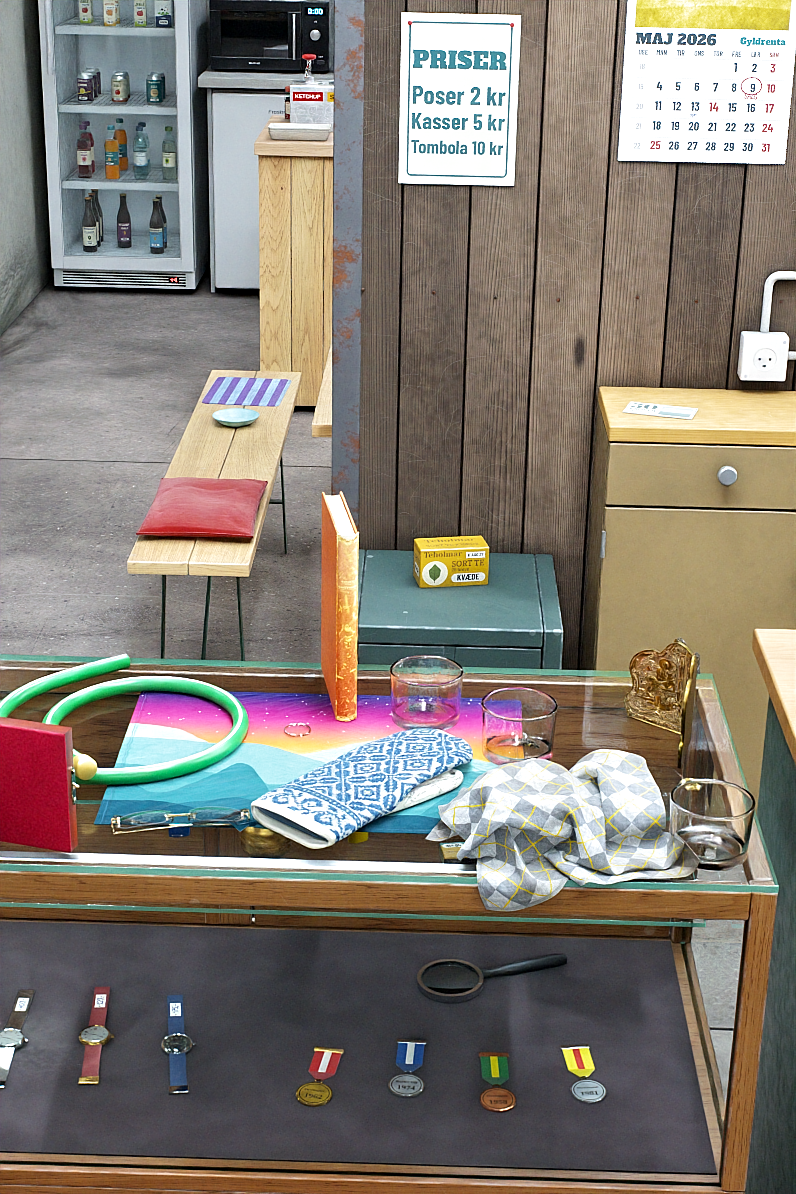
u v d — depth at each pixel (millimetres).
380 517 3670
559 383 3561
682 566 3413
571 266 3476
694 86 3346
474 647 3347
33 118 7816
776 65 3329
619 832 1844
